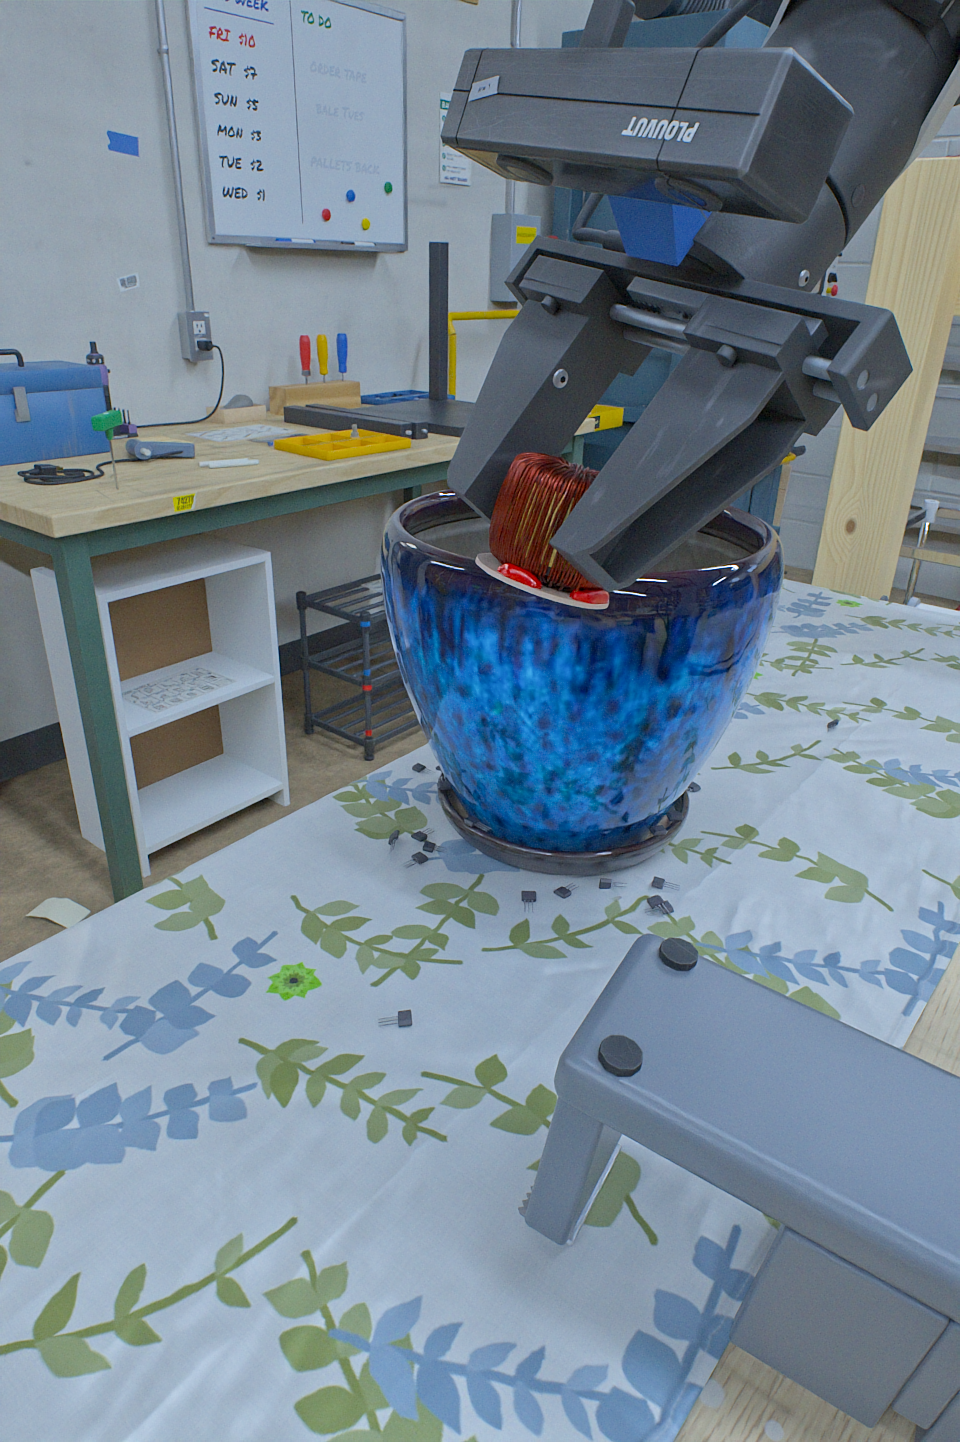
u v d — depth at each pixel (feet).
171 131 7.041
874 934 1.932
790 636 3.514
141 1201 1.343
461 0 8.908
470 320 10.308
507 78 0.871
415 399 9.147
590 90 0.793
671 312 0.976
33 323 6.758
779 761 2.609
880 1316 1.002
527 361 1.044
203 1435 1.079
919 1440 1.051
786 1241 1.028
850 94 0.877
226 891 2.009
